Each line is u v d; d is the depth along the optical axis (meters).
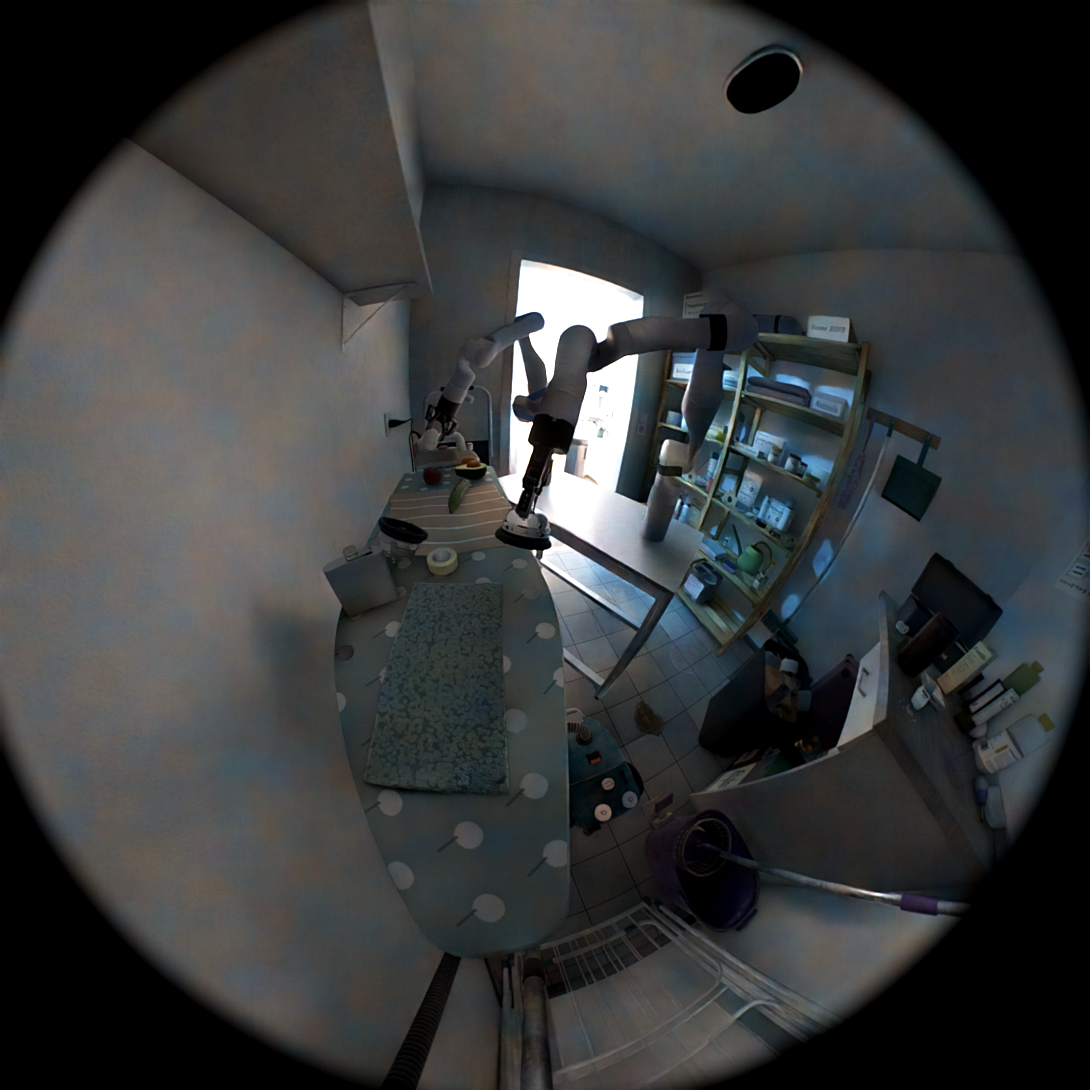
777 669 0.575
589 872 0.309
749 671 0.662
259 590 0.163
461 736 0.188
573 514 0.865
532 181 0.373
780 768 0.298
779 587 0.936
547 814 0.127
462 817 0.118
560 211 0.562
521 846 0.099
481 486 0.731
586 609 1.474
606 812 0.415
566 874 0.075
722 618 1.260
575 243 0.714
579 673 1.000
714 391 0.372
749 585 1.016
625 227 0.643
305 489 0.278
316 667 0.241
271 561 0.192
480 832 0.108
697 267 0.811
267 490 0.187
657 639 1.271
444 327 0.890
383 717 0.186
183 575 0.062
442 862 0.076
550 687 0.249
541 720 0.214
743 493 1.130
